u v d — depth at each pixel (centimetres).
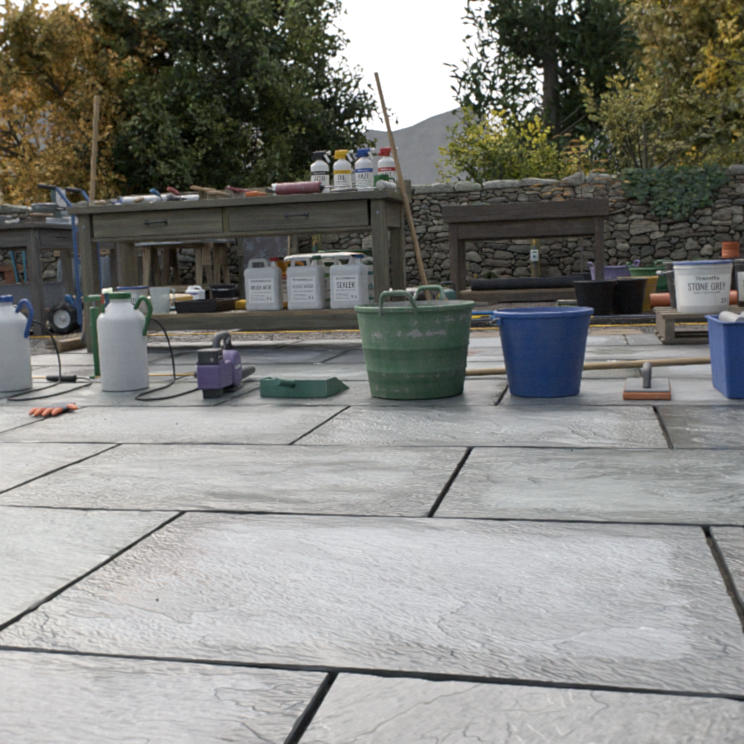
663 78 2337.5
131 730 90.5
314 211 477.6
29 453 232.0
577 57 1644.7
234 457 218.2
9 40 3602.3
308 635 111.8
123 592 129.3
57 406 296.2
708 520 153.1
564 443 219.7
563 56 1712.8
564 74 1682.8
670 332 440.5
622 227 1075.3
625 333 513.3
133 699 97.0
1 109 3885.1
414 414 268.7
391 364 294.9
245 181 3705.6
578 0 1622.9
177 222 495.3
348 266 486.6
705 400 274.5
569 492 174.4
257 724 90.7
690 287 440.3
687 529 148.8
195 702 95.9
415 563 137.3
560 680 97.6
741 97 1243.9
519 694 95.1
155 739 88.5
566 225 729.4
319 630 113.1
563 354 287.1
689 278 439.9
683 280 442.8
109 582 133.6
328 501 174.6
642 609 116.0
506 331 292.6
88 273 510.0
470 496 174.2
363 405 289.3
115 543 152.8
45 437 253.8
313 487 185.8
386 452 217.1
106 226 504.9
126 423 271.8
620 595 121.0
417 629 112.5
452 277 753.6
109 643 112.1
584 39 1684.5
